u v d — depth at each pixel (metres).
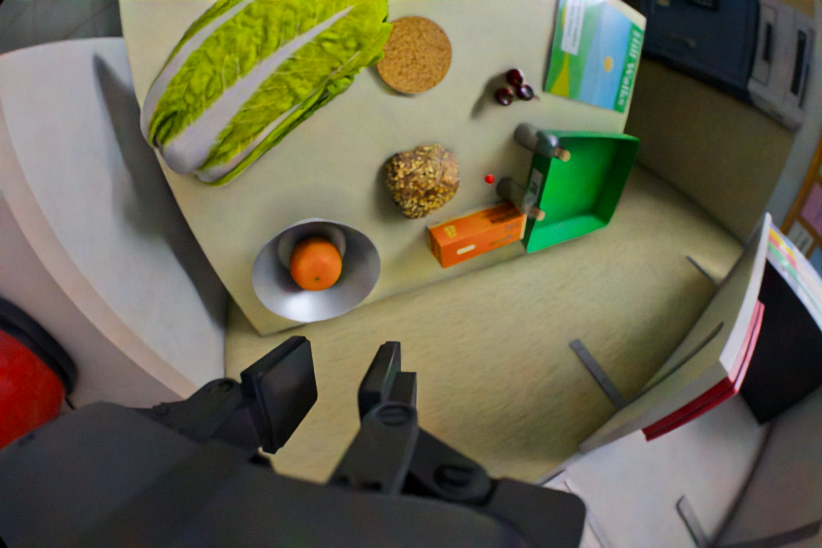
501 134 0.390
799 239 0.362
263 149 0.206
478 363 0.446
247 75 0.132
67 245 0.120
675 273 0.581
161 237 0.317
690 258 0.621
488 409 0.388
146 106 0.118
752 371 0.263
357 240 0.385
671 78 0.765
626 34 0.299
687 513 0.182
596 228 0.605
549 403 0.385
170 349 0.279
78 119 0.115
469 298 0.547
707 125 0.699
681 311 0.488
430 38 0.253
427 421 0.378
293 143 0.289
